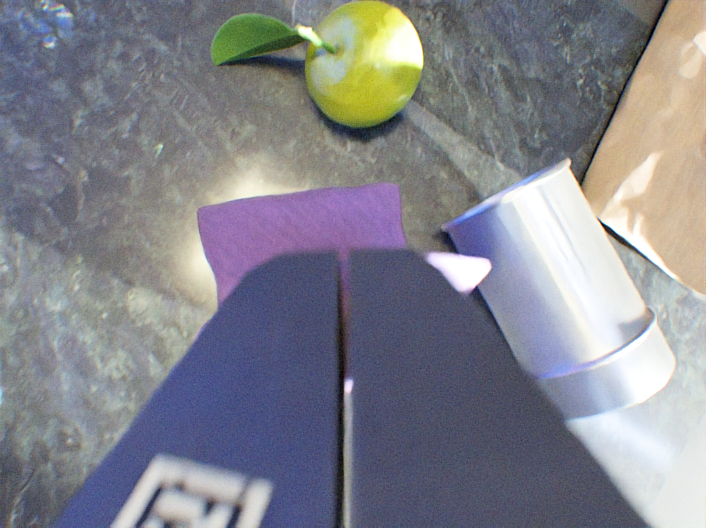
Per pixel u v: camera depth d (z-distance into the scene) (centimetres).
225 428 6.3
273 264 8.7
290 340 7.4
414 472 5.8
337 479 6.1
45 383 20.9
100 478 5.9
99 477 5.9
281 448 6.1
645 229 22.3
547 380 18.9
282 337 7.4
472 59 23.1
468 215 18.4
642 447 22.9
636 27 23.9
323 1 22.7
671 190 22.5
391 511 5.5
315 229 21.0
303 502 5.6
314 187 22.2
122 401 21.1
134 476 5.9
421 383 6.7
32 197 21.2
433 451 6.0
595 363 17.6
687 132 22.5
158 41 22.0
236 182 22.0
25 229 21.1
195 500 5.6
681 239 23.1
